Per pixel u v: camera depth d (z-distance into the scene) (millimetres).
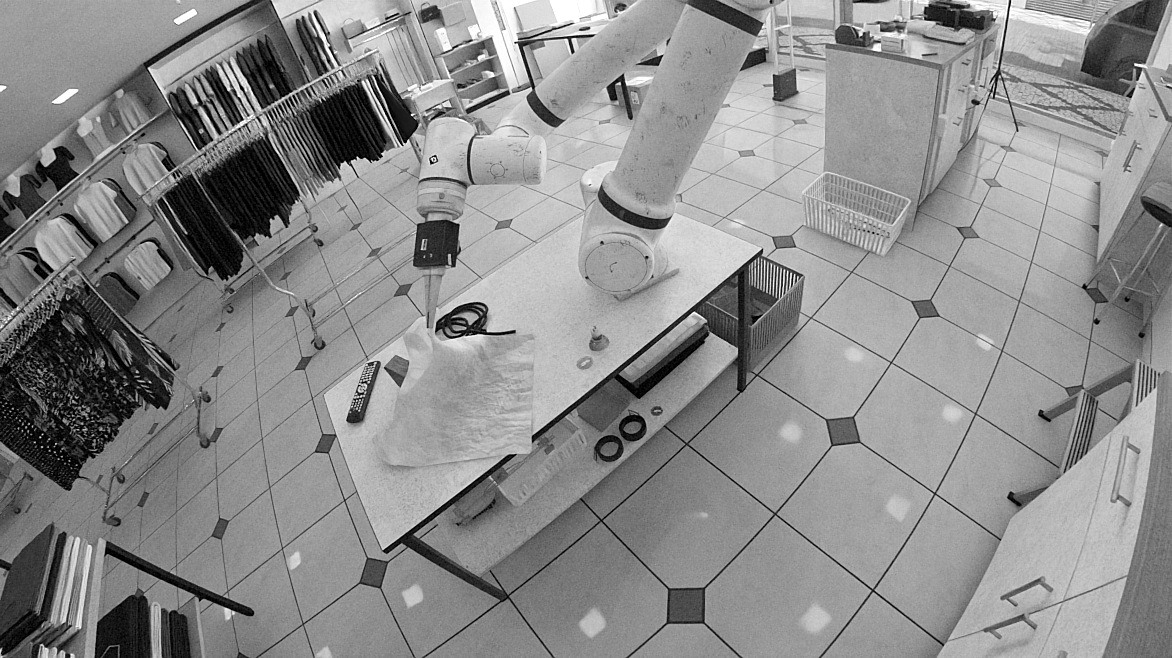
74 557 737
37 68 1311
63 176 2660
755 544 1237
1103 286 1385
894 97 1622
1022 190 2010
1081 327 1305
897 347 1561
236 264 3201
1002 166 2226
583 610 1223
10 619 497
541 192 3148
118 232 3319
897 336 1595
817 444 1401
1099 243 1438
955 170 2294
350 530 1586
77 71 1756
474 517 1307
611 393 1498
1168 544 293
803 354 1668
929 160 1819
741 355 1484
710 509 1355
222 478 1952
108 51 1865
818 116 3179
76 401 1529
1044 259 1612
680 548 1292
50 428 1450
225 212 1784
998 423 1209
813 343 1690
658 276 1156
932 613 916
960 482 1137
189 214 2741
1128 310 1252
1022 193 1991
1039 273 1568
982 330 1481
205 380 2712
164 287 4133
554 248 1401
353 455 1008
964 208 2020
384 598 1361
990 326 1479
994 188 2084
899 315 1662
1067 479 684
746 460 1439
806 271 1976
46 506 2229
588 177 1029
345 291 2926
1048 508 707
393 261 3017
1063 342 1298
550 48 5833
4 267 2444
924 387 1409
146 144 3119
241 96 3566
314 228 3968
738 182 2654
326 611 1348
